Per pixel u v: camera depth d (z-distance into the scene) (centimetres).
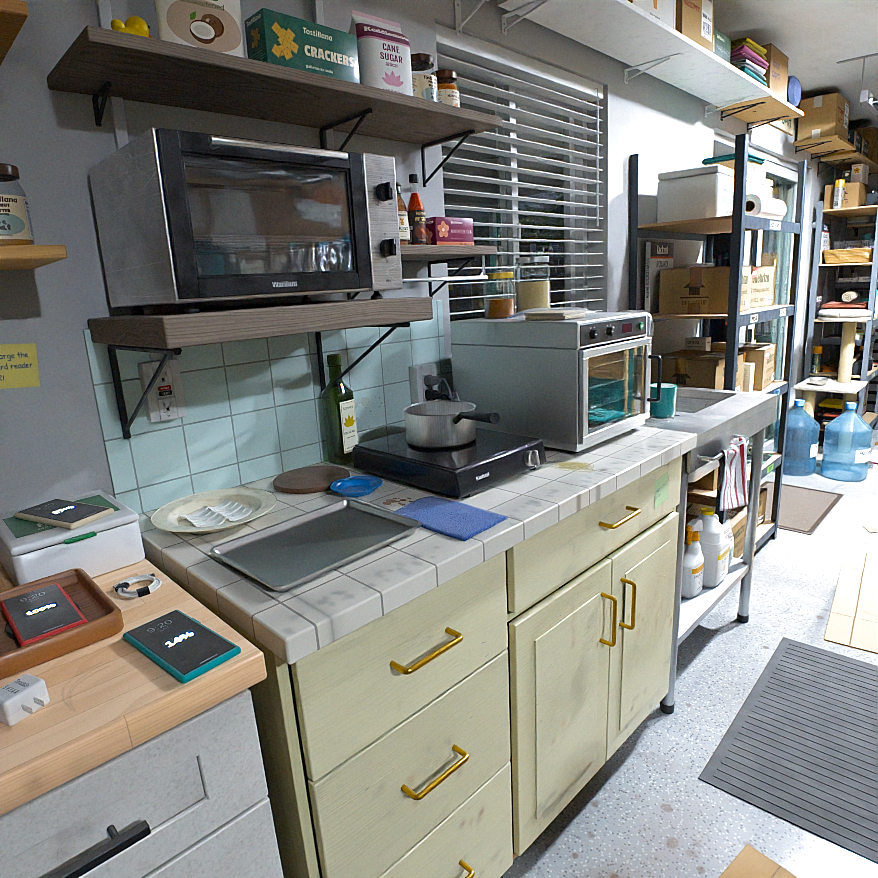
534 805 127.3
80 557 89.2
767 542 295.7
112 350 109.6
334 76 116.9
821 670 197.3
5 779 52.1
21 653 67.2
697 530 199.4
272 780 87.8
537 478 127.0
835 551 281.3
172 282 86.3
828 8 246.3
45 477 106.6
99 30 81.6
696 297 234.0
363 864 91.6
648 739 173.6
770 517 324.1
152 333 85.1
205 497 120.3
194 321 84.2
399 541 99.2
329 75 116.1
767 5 243.1
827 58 307.4
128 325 91.8
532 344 142.8
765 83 255.7
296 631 74.1
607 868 134.9
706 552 205.4
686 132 265.2
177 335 82.8
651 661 160.8
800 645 211.7
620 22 180.0
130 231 94.0
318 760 82.2
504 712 113.6
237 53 103.6
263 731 85.8
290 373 138.4
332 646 81.2
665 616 163.2
